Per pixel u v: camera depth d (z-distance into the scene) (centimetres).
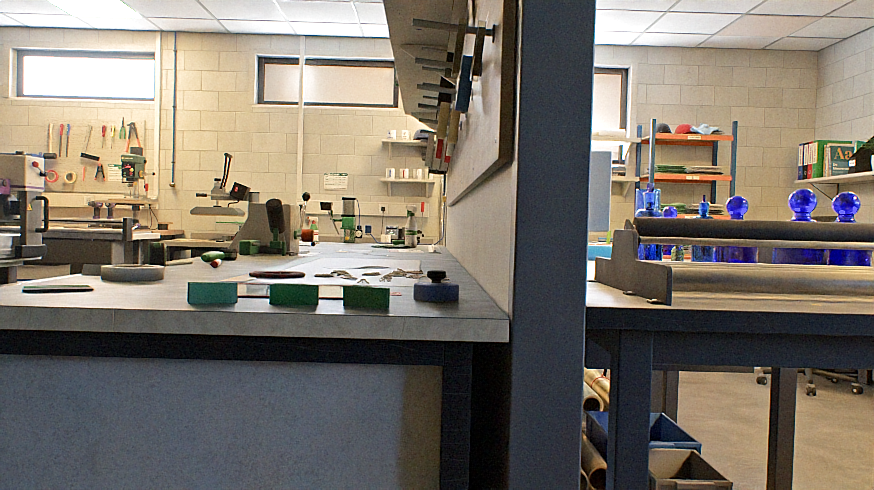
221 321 98.5
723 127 667.9
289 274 157.5
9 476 105.8
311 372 105.8
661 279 104.9
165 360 105.6
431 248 374.0
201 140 664.0
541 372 99.1
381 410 106.1
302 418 106.0
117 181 662.1
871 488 293.6
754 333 106.4
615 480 105.9
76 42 659.3
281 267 192.0
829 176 598.1
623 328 99.0
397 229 629.9
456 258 290.7
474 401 170.5
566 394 99.2
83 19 628.2
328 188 665.8
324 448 106.1
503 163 111.7
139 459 105.9
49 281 135.2
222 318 98.5
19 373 105.4
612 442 107.4
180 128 663.5
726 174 669.2
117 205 659.8
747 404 432.7
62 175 661.5
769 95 667.4
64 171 661.4
